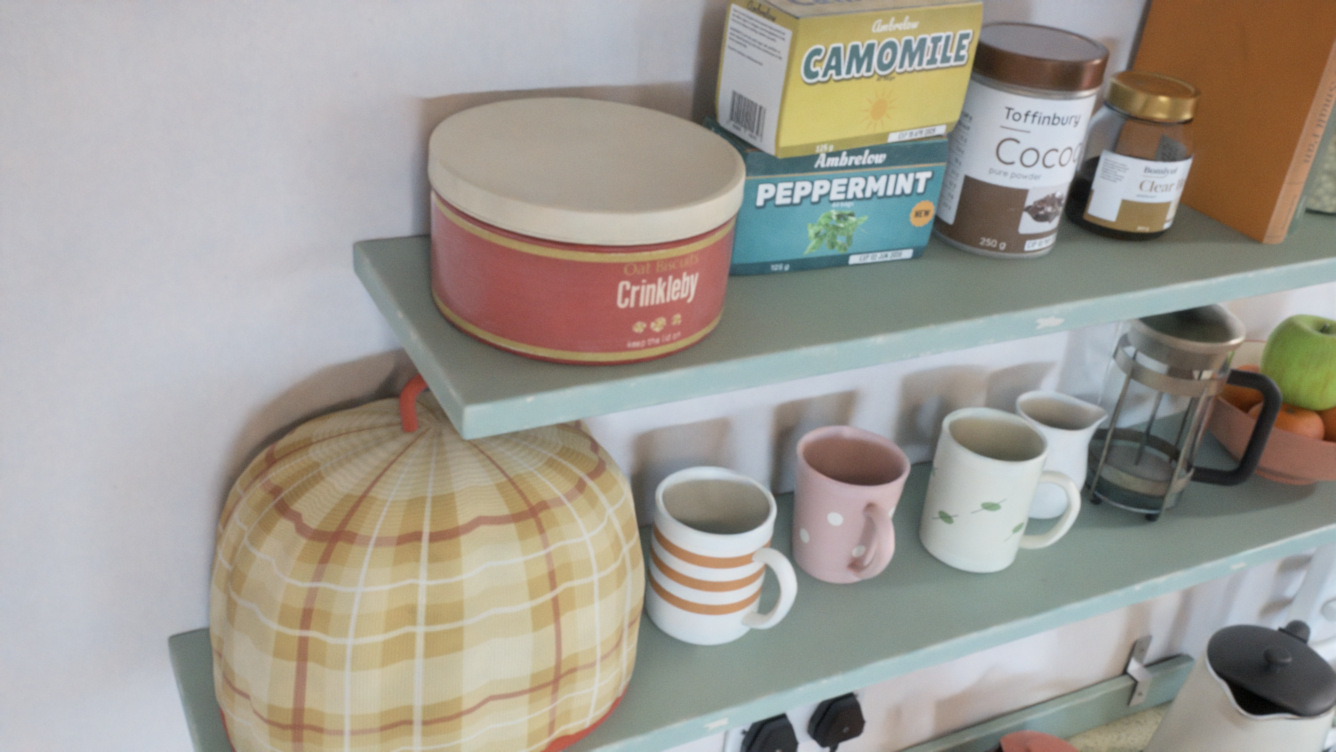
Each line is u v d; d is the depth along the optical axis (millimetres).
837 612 944
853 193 793
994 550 988
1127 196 882
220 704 784
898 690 1289
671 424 972
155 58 678
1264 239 922
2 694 822
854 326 749
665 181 679
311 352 803
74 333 730
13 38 643
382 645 695
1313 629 1477
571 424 799
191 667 834
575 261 646
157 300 742
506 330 674
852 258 819
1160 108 858
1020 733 1263
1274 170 906
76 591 811
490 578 714
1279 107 894
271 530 701
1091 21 968
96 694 855
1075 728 1453
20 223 688
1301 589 1470
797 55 713
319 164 746
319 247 771
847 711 1205
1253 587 1523
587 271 649
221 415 796
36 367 730
